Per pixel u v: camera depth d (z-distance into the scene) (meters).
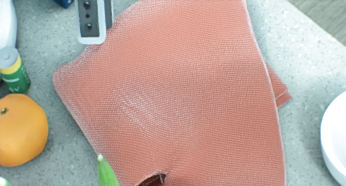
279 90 0.762
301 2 2.010
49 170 0.756
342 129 0.722
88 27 0.581
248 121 0.743
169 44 0.787
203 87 0.766
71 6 0.868
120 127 0.720
